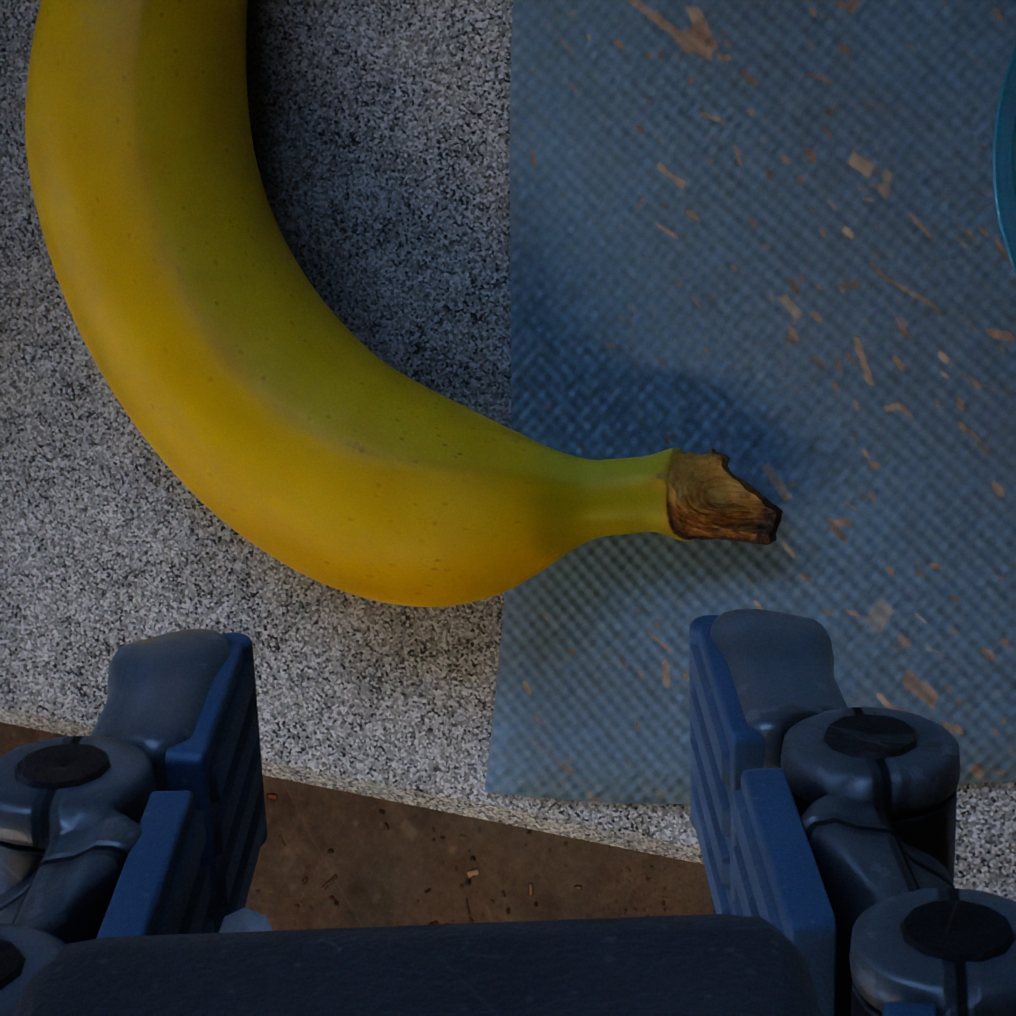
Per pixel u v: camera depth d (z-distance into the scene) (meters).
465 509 0.345
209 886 0.184
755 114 0.349
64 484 0.408
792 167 0.347
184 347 0.353
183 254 0.355
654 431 0.360
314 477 0.347
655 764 0.365
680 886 1.295
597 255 0.361
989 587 0.341
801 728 0.187
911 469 0.344
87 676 0.410
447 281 0.374
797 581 0.353
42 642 0.413
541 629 0.371
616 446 0.363
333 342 0.358
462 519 0.345
